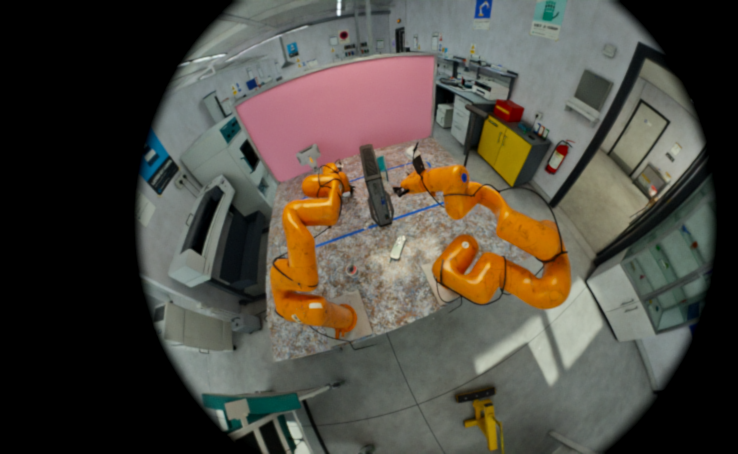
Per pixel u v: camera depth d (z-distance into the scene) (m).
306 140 1.026
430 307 0.702
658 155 1.965
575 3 0.519
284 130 0.882
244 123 0.674
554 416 0.717
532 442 0.599
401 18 3.470
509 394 0.927
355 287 0.737
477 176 2.367
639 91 1.759
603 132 1.089
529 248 0.372
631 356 0.832
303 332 0.588
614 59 0.609
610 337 1.049
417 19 2.881
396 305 0.702
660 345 0.571
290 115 0.834
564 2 0.596
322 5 2.475
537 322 1.278
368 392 0.946
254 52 2.836
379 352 1.153
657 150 1.950
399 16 3.501
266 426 0.299
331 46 4.315
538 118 1.735
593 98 1.003
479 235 0.917
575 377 0.903
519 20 1.170
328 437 0.634
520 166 1.916
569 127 1.441
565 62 1.074
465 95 2.054
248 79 1.681
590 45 0.724
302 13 2.539
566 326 1.219
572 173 1.625
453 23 2.092
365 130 1.200
